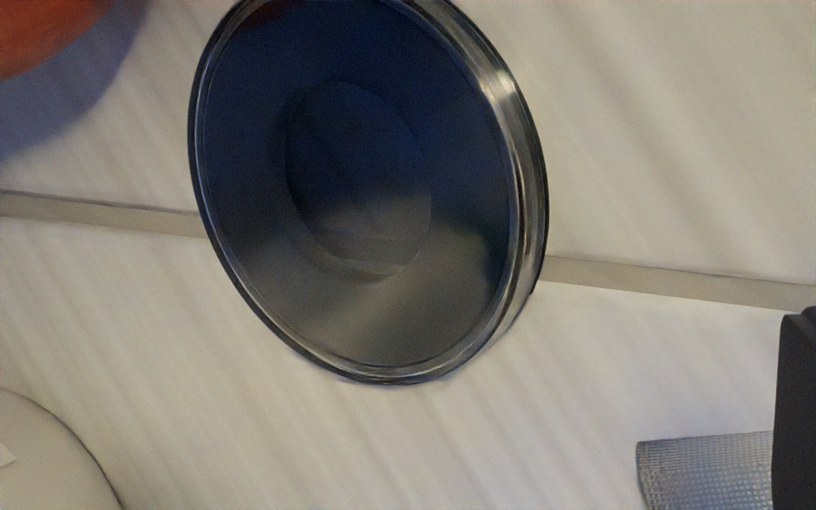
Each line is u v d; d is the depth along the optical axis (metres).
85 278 0.216
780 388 0.100
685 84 0.155
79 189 0.212
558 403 0.174
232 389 0.205
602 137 0.162
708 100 0.154
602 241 0.166
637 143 0.160
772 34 0.148
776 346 0.156
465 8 0.167
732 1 0.149
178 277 0.205
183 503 0.217
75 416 0.226
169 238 0.205
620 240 0.164
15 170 0.219
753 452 0.159
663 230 0.161
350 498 0.198
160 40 0.195
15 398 0.225
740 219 0.155
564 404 0.174
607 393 0.170
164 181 0.202
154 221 0.207
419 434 0.188
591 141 0.163
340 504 0.199
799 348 0.095
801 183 0.150
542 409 0.176
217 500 0.213
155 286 0.208
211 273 0.201
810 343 0.093
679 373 0.164
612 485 0.173
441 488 0.188
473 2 0.166
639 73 0.157
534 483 0.180
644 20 0.155
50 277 0.220
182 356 0.209
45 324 0.224
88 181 0.211
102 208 0.213
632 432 0.170
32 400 0.227
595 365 0.170
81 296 0.217
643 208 0.161
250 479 0.208
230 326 0.201
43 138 0.214
